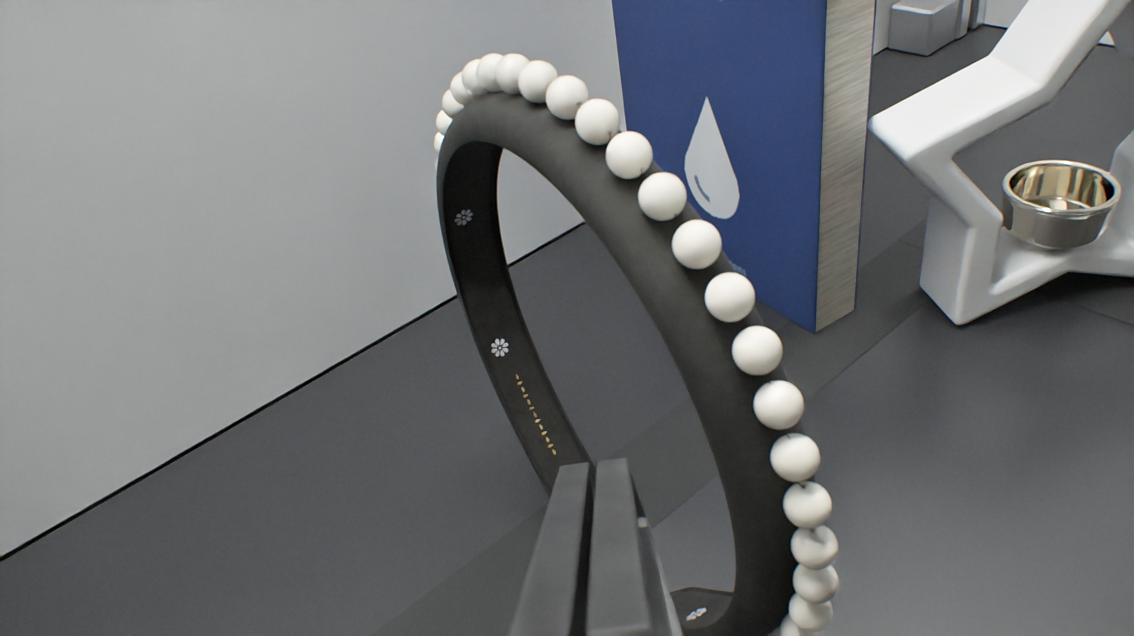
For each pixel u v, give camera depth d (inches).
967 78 11.10
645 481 11.10
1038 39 10.57
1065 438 10.67
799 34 10.45
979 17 20.75
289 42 11.47
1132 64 18.27
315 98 12.01
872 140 17.31
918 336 12.53
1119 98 17.20
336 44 11.89
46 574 11.35
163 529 11.68
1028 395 11.32
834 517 10.24
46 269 10.63
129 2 10.08
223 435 13.05
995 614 8.98
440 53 13.00
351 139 12.61
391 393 13.25
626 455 11.51
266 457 12.52
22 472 11.42
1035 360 11.80
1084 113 16.93
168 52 10.56
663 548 10.25
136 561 11.30
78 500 12.08
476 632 9.71
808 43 10.39
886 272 13.82
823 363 12.36
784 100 11.18
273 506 11.72
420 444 12.26
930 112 10.96
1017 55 10.81
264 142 11.78
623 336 13.52
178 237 11.53
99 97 10.27
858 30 10.43
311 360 13.67
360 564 10.72
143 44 10.35
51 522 11.95
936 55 20.05
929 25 19.61
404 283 14.26
